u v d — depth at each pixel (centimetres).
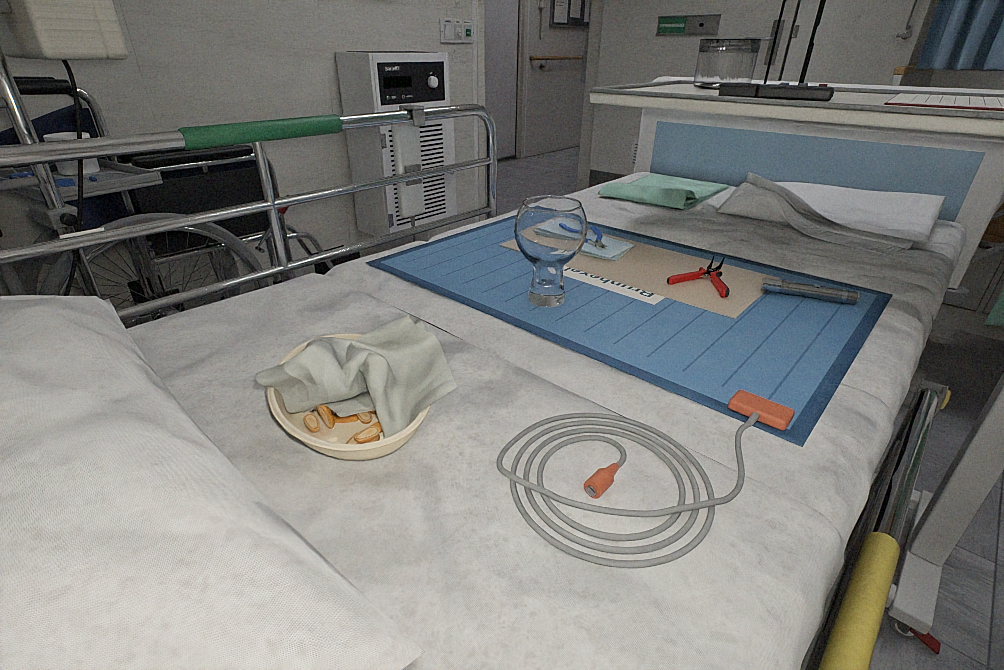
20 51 82.9
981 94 94.8
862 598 47.6
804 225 112.8
